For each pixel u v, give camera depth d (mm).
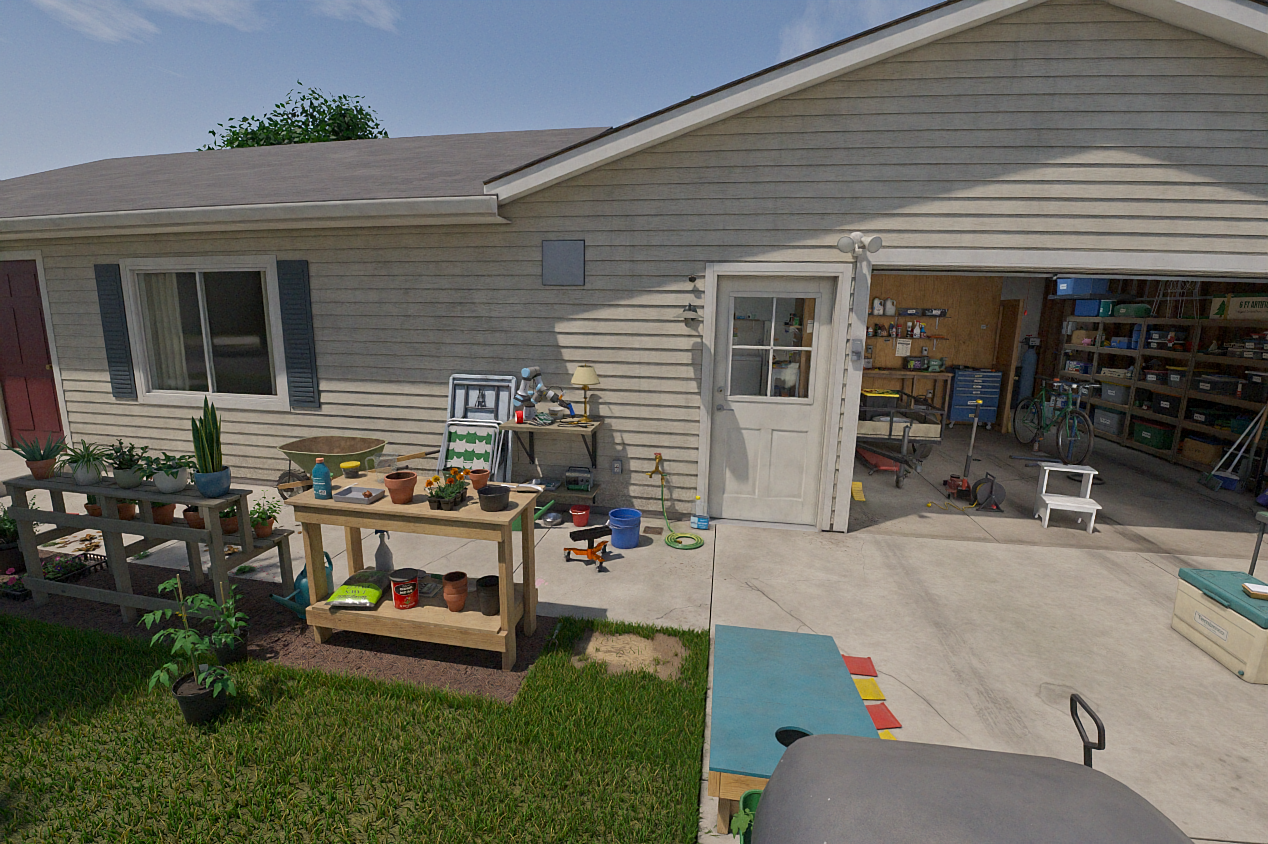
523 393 4412
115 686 2412
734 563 3908
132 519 3286
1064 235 3806
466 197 4053
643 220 4292
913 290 8811
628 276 4395
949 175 3861
